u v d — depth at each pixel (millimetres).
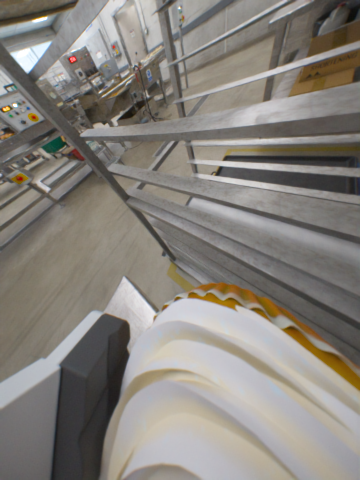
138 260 1192
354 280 222
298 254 252
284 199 194
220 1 3661
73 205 2183
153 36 4772
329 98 114
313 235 635
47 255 1675
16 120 1709
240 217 764
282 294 387
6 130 2260
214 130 147
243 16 3633
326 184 924
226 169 1257
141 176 352
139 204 476
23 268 1692
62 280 1378
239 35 3822
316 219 171
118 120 3189
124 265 1215
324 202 180
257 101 2117
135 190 516
